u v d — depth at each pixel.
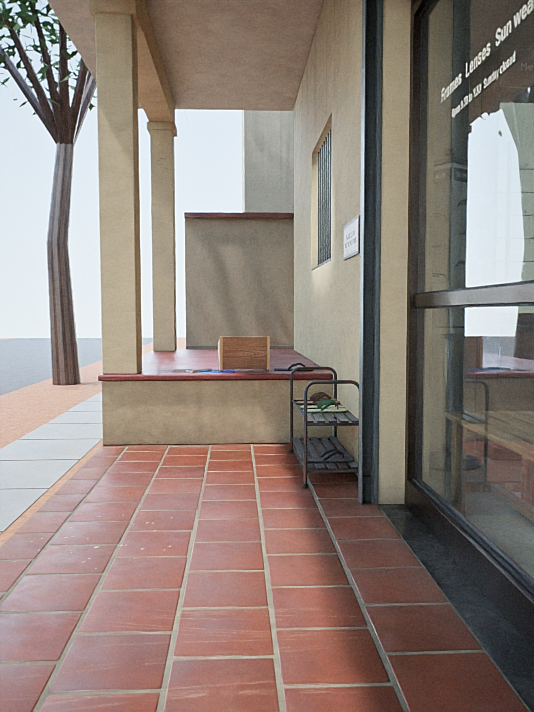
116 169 4.034
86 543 2.371
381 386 2.814
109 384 4.104
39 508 2.805
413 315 2.753
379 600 1.895
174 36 5.061
